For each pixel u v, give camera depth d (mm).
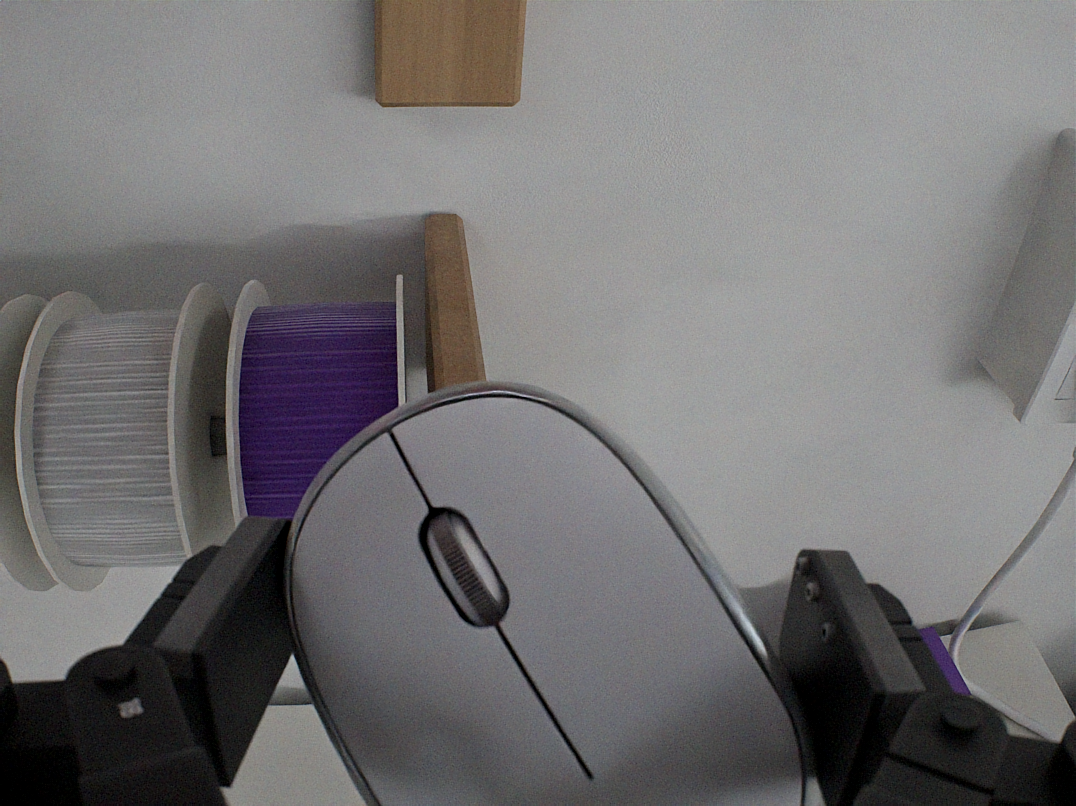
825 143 264
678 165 263
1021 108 263
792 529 390
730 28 235
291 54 221
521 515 111
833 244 291
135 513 184
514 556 109
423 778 104
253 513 190
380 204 256
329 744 386
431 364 222
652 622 106
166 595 107
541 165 256
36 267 246
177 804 61
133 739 73
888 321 317
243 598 103
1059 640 534
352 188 251
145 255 252
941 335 326
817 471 366
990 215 292
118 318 198
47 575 206
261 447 185
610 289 290
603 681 104
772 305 304
